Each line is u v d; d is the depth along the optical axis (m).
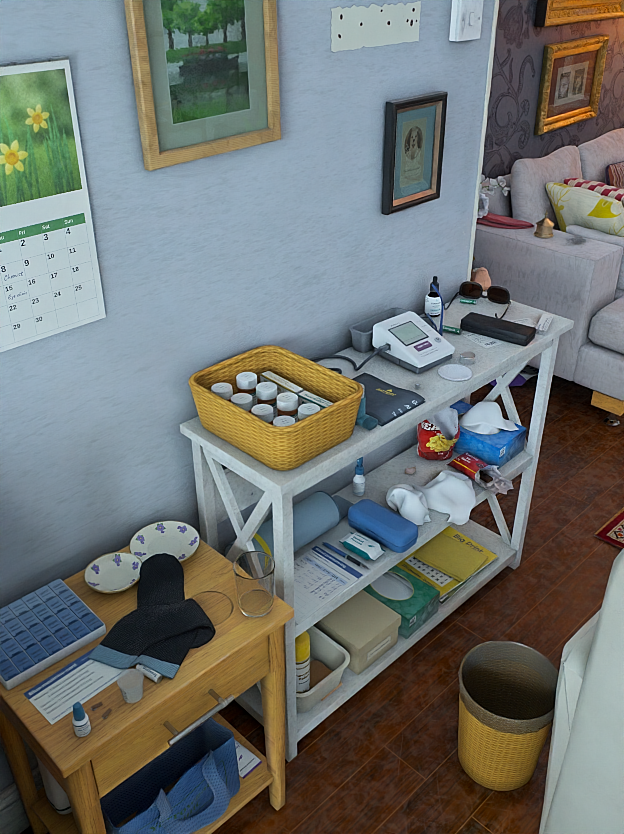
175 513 1.722
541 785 1.816
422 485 2.105
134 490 1.613
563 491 2.784
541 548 2.525
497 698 1.915
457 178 1.998
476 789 1.808
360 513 1.918
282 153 1.561
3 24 1.110
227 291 1.593
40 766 1.567
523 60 3.439
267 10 1.382
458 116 1.909
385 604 2.107
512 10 3.258
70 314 1.349
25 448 1.393
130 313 1.446
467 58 1.853
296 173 1.607
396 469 2.168
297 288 1.733
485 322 1.953
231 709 2.000
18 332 1.293
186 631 1.400
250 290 1.636
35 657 1.339
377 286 1.930
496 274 3.196
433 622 2.163
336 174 1.688
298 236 1.677
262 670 1.502
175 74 1.315
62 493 1.487
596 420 3.193
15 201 1.209
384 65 1.669
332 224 1.737
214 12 1.323
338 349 1.913
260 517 1.565
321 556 1.862
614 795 1.374
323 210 1.701
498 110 3.445
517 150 3.664
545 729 1.702
